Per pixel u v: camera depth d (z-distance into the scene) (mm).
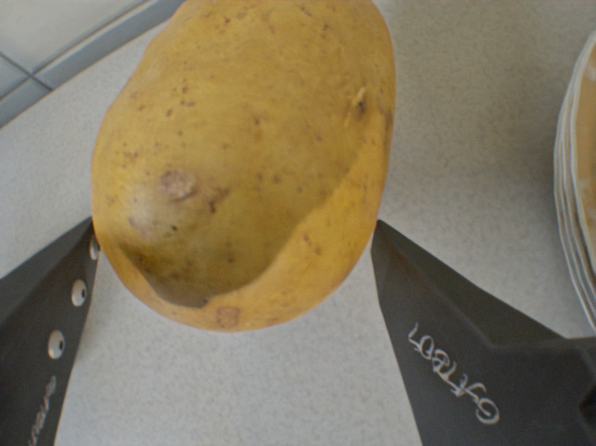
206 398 185
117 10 243
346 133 100
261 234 91
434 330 96
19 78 254
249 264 93
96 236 118
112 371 198
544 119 177
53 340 92
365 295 180
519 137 178
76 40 250
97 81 240
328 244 99
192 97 92
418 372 104
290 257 95
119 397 195
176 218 90
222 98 91
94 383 199
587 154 132
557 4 186
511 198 174
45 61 253
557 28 184
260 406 179
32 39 233
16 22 217
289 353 182
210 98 91
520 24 189
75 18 235
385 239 119
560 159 148
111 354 200
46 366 90
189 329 194
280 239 93
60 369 97
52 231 224
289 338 183
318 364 178
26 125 248
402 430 164
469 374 84
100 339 203
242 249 91
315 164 94
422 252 111
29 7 213
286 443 173
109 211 97
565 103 158
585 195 130
